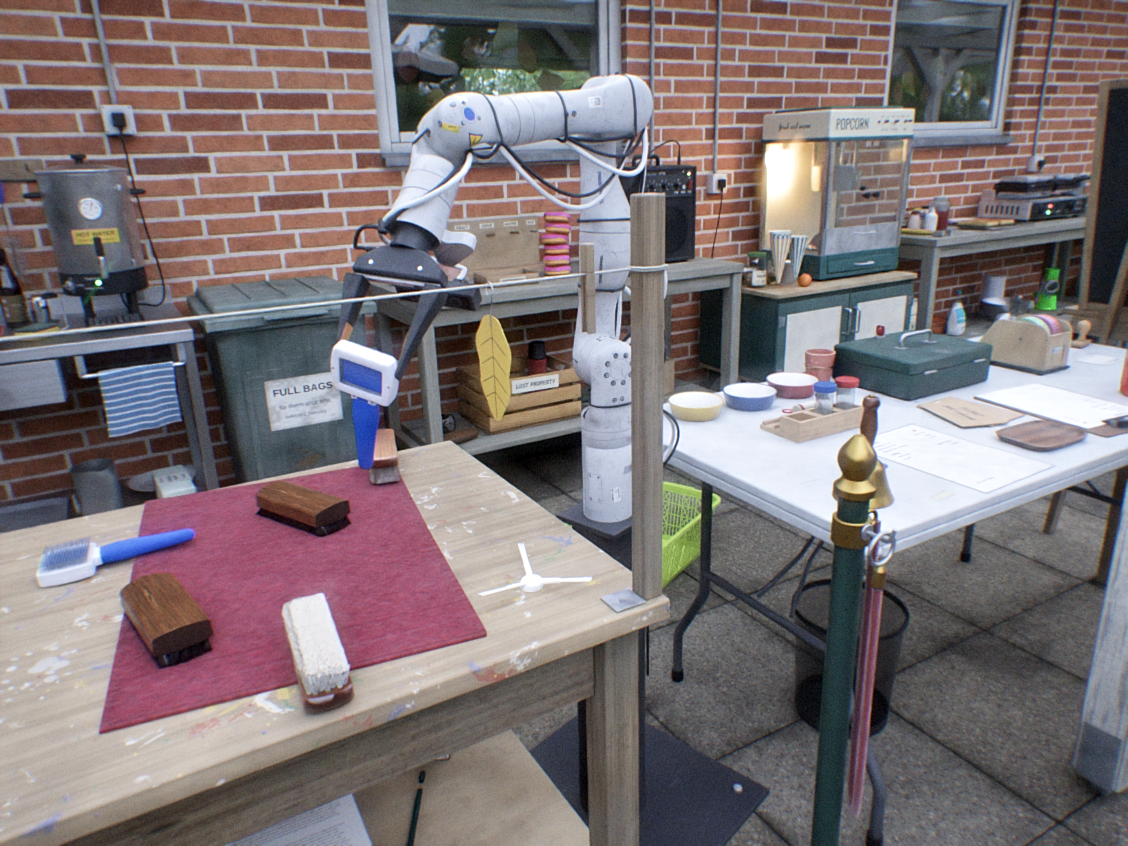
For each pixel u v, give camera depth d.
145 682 0.920
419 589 1.097
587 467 1.464
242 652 0.970
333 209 2.988
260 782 0.894
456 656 0.957
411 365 3.296
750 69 3.762
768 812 1.704
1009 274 5.179
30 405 2.197
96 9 2.472
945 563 2.678
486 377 0.897
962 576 2.596
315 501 1.275
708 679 2.129
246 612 1.056
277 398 2.500
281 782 0.907
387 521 1.303
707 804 1.712
